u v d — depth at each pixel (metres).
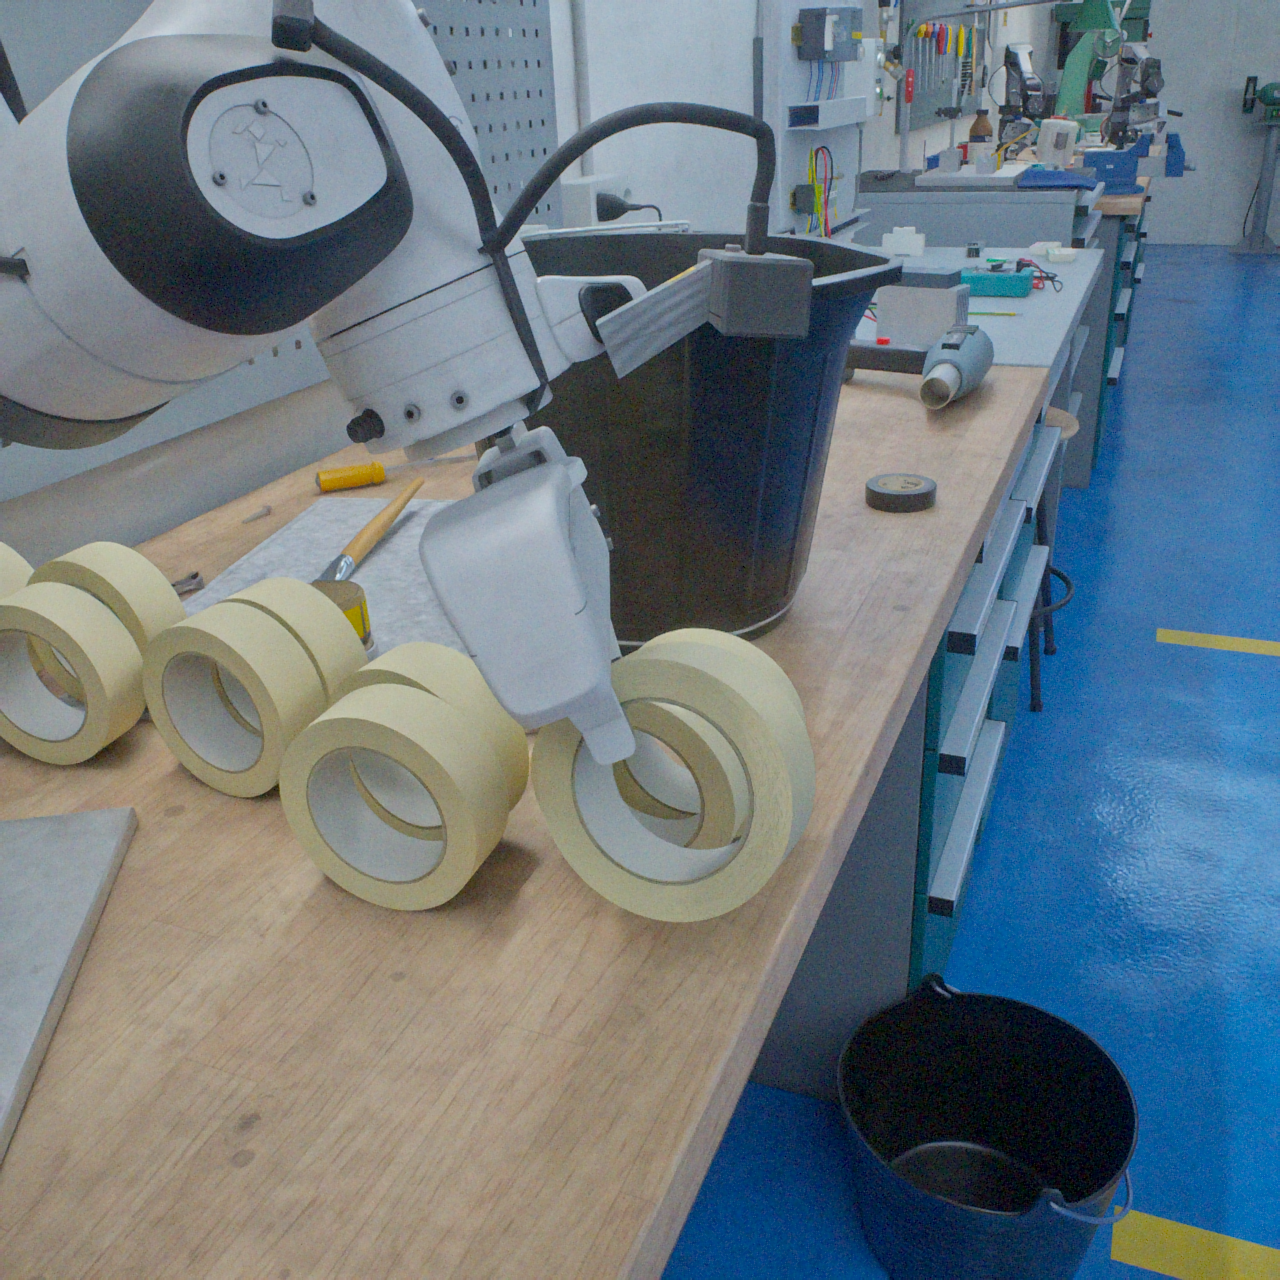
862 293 0.813
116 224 0.334
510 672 0.408
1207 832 2.190
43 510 1.095
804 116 2.153
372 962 0.590
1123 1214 1.276
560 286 0.464
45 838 0.678
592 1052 0.529
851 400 1.545
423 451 0.459
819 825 0.680
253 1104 0.509
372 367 0.434
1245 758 2.413
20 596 0.746
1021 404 1.492
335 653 0.727
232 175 0.346
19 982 0.567
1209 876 2.073
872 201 3.083
